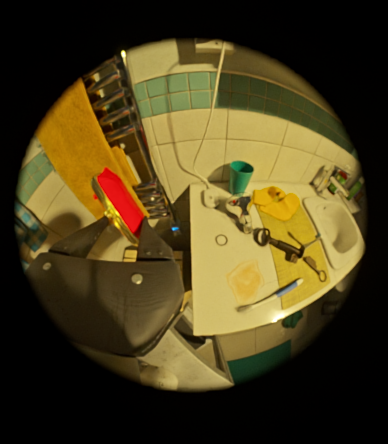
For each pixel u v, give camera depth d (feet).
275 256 0.743
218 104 0.623
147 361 0.548
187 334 1.621
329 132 0.472
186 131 0.833
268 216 0.968
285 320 1.720
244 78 0.398
